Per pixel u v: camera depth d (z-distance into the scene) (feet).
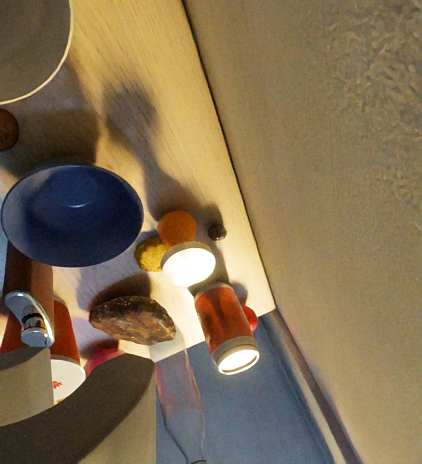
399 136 0.340
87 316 1.742
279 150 0.732
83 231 1.279
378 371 0.740
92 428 0.402
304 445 4.693
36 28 0.848
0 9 0.844
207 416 5.253
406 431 0.728
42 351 0.620
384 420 0.866
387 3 0.279
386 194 0.408
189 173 1.350
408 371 0.577
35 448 0.371
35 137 1.106
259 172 1.006
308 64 0.453
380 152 0.383
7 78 0.846
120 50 1.012
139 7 0.955
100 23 0.954
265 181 0.981
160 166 1.295
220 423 5.146
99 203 1.265
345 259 0.634
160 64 1.066
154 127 1.191
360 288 0.626
